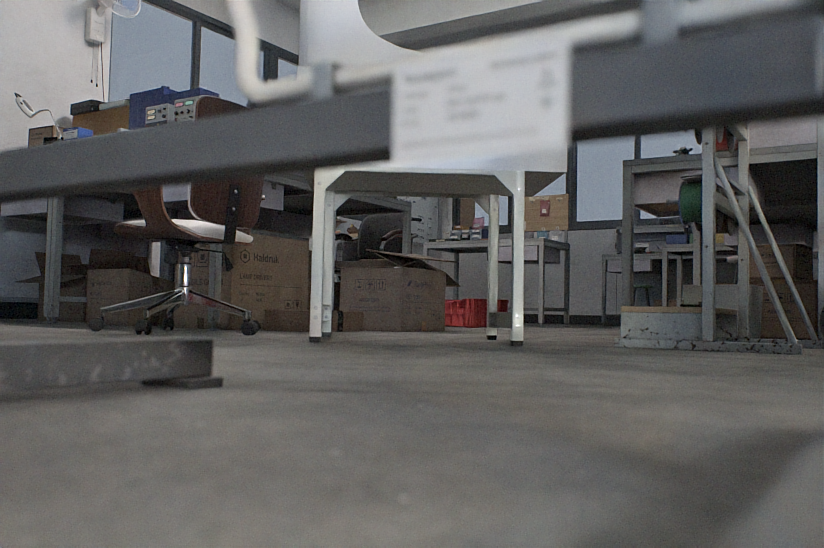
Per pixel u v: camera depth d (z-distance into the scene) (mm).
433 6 7275
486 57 435
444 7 7208
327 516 385
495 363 1612
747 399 993
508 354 1987
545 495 440
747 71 361
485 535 358
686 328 2542
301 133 507
